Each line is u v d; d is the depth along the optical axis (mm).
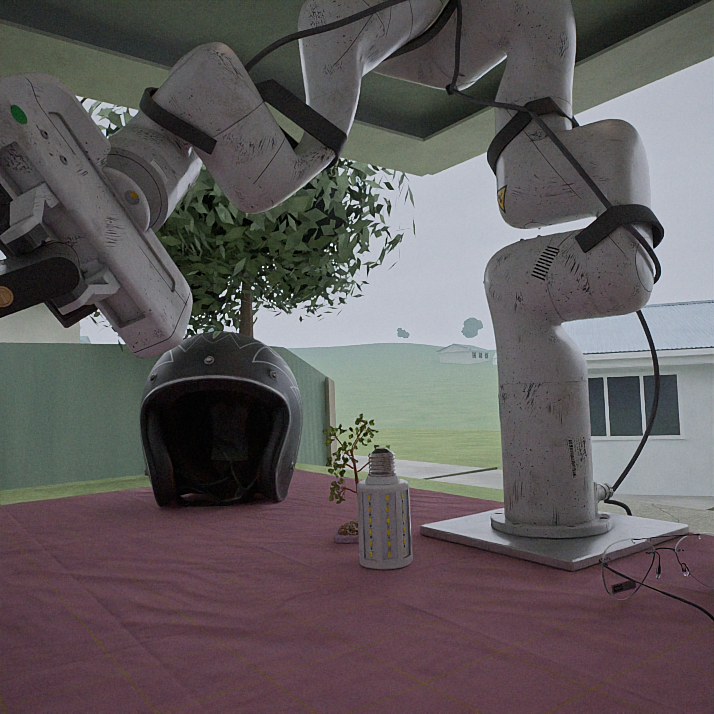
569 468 643
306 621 457
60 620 479
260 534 743
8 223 453
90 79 3081
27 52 2821
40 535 786
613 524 677
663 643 395
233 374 880
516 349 663
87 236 413
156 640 432
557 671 362
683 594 482
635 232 595
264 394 920
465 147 4156
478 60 713
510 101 689
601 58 3073
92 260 427
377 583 539
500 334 681
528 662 375
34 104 399
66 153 414
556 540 619
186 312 489
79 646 427
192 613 483
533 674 360
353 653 398
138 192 457
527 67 675
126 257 437
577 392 653
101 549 700
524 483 656
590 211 647
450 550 637
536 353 652
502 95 699
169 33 2978
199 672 379
